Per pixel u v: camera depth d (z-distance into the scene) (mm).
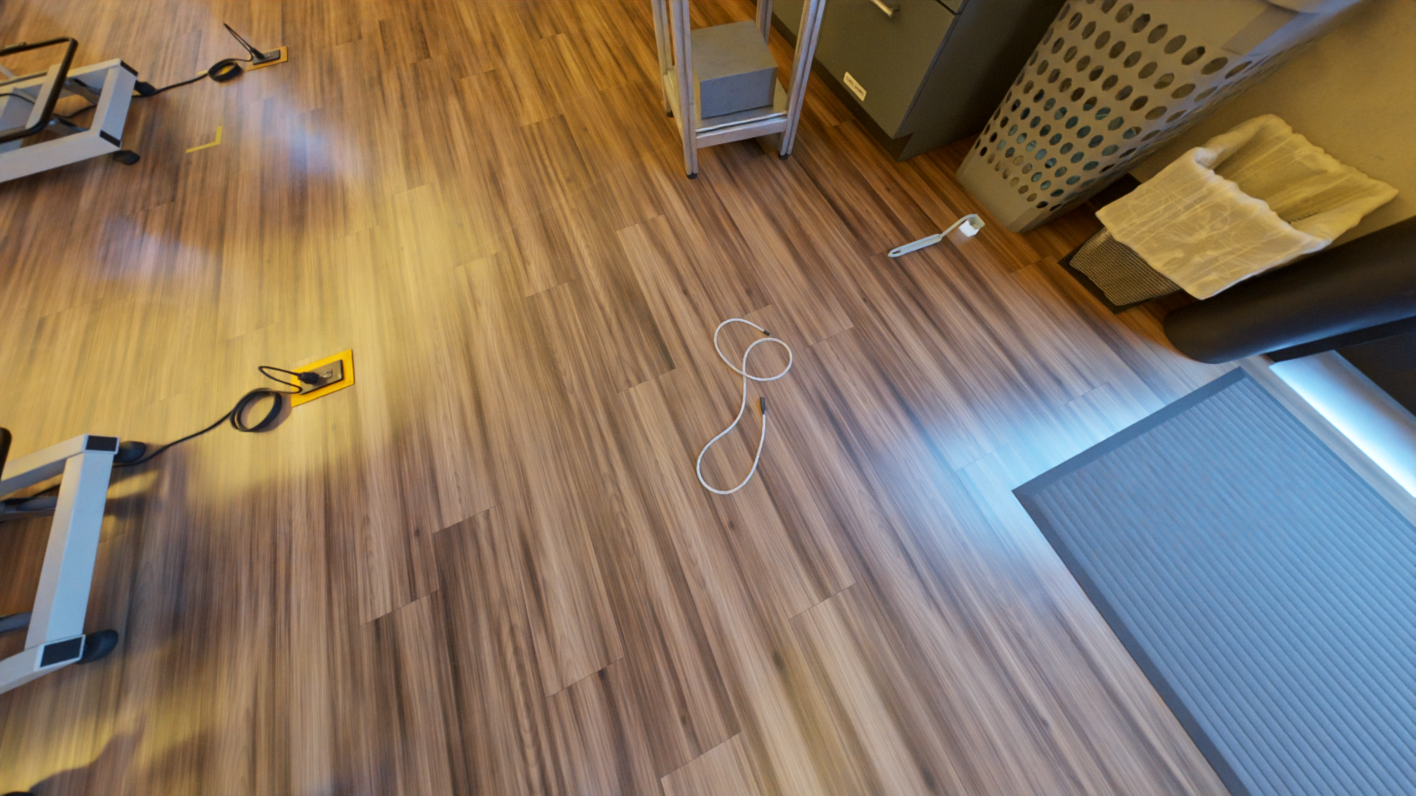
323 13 1548
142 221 1126
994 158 1022
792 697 658
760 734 639
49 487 821
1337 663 652
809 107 1255
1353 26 642
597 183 1143
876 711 648
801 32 851
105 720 667
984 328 925
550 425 856
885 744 631
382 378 910
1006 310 943
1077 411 840
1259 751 611
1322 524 735
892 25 900
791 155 1170
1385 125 650
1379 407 823
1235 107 785
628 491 796
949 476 793
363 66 1401
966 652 677
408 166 1190
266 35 1495
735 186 1125
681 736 641
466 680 678
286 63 1419
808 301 966
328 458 838
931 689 657
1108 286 913
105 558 769
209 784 631
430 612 720
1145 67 845
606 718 652
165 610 731
